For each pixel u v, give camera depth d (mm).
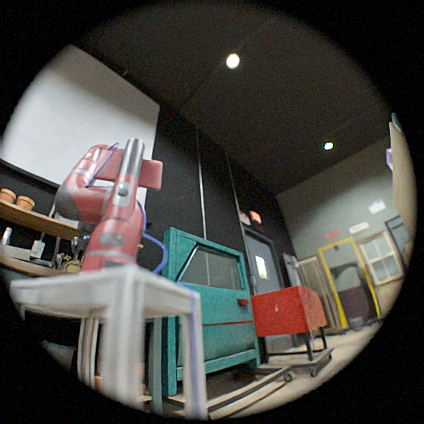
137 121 2674
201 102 3767
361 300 3826
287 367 1432
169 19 2512
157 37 2730
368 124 4273
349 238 4190
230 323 1603
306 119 4191
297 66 3207
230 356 1462
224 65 3190
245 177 5162
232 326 1607
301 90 3609
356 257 4266
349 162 5189
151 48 2865
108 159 667
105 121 2199
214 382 1694
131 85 2993
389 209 4042
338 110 3981
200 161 3620
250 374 1887
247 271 3081
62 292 312
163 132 3114
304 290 1886
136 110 2778
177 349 1185
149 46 2834
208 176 3584
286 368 1411
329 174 5534
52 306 326
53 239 1305
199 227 2675
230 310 1690
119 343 229
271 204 5835
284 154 5085
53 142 1585
